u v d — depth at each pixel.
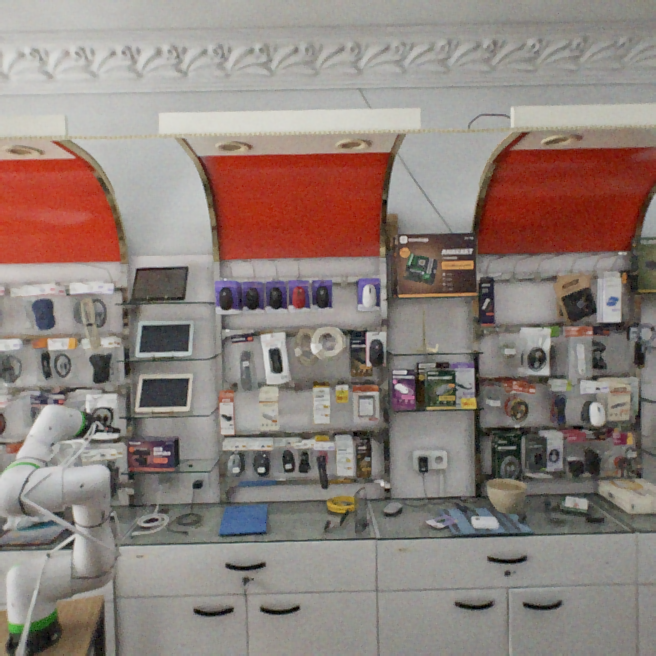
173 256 2.269
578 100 2.289
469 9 1.988
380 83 2.265
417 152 2.288
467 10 1.994
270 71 2.229
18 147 1.708
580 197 2.172
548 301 2.293
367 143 1.751
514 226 2.241
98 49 2.152
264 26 2.074
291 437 2.275
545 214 2.218
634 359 2.183
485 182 2.082
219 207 2.166
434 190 2.293
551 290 2.291
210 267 2.272
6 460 2.287
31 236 2.220
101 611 1.767
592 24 2.098
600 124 1.651
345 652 1.892
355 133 1.640
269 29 2.084
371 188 2.112
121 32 2.079
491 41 2.152
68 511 2.227
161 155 2.276
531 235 2.256
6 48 2.136
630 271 2.271
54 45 2.128
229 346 2.283
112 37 2.102
